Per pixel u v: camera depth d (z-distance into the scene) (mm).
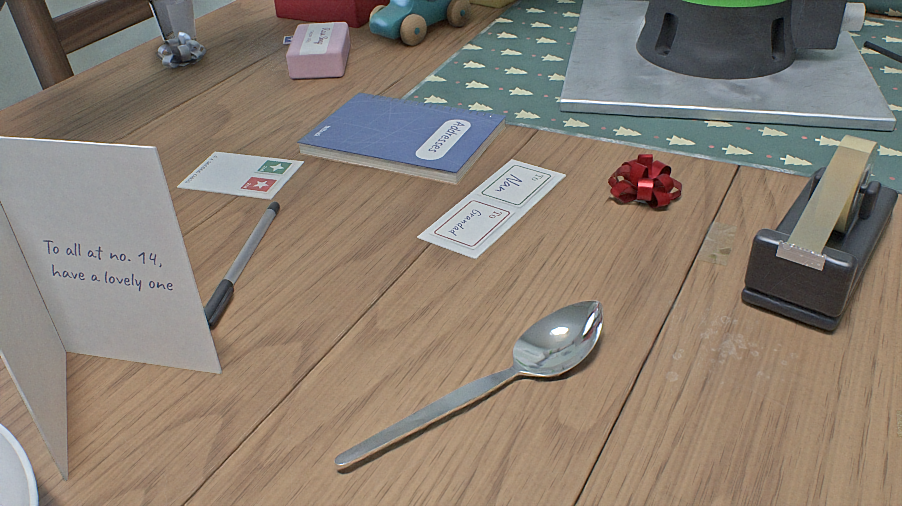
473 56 827
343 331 482
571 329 462
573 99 704
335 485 388
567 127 687
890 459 384
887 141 644
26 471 345
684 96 699
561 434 408
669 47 759
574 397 429
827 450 391
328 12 920
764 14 702
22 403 442
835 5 712
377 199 604
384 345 469
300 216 589
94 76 835
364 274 527
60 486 393
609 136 670
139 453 409
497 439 407
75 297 445
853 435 397
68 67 966
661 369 443
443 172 615
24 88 1904
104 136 715
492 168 635
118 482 394
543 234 556
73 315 455
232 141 694
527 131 685
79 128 732
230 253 554
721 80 724
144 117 744
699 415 414
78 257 425
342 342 473
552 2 958
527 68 796
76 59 1830
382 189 616
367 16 924
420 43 866
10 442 359
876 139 647
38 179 398
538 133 681
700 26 715
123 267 422
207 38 912
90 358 471
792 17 726
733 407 417
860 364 438
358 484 388
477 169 635
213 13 985
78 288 440
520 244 547
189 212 601
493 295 503
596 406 422
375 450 396
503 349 462
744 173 612
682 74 738
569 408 422
